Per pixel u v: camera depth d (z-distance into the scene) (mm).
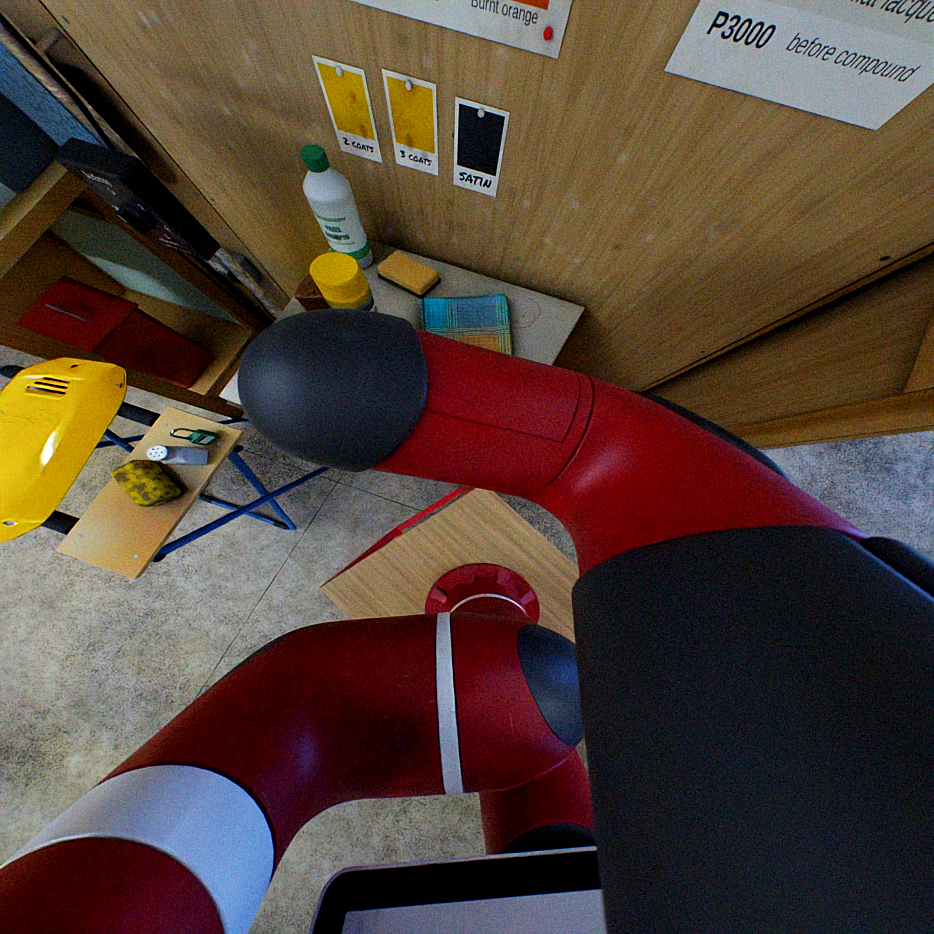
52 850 113
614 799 51
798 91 274
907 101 261
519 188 438
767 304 487
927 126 270
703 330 582
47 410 640
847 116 279
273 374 97
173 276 1083
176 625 1330
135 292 1335
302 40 356
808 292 447
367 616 555
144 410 697
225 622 1334
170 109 499
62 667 1298
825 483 1467
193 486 658
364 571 567
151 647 1315
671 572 68
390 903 151
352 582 563
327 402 100
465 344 125
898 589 50
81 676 1294
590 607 81
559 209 449
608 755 56
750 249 416
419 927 142
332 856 1209
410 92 370
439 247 598
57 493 645
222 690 199
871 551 63
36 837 123
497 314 580
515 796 193
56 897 99
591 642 74
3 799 1222
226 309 1138
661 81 296
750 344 602
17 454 625
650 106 315
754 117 299
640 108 319
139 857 112
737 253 427
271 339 99
